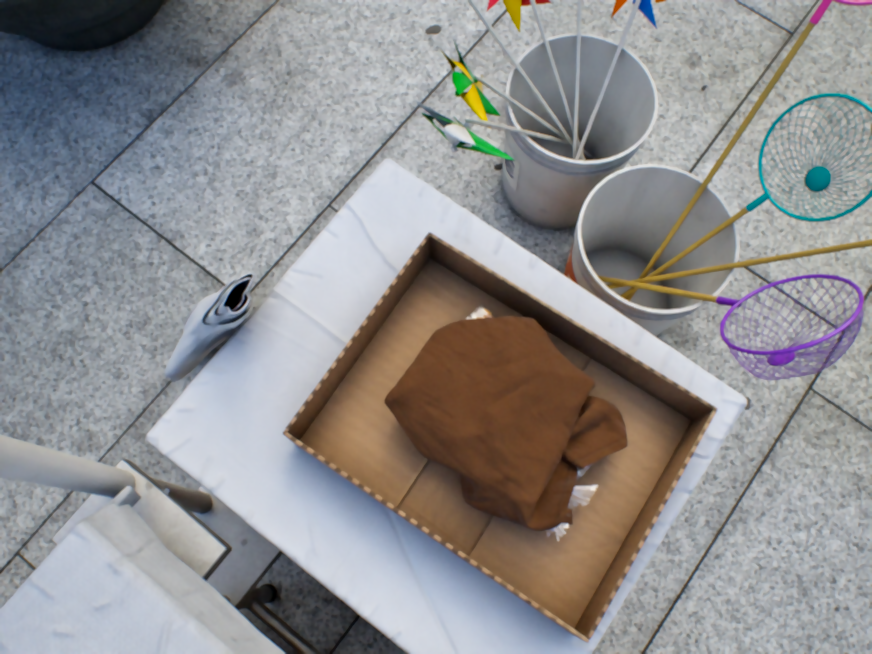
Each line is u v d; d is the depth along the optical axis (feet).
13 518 4.568
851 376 4.897
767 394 4.854
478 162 5.351
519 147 4.374
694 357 4.925
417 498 2.557
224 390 2.678
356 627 4.401
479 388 2.412
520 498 2.305
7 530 4.546
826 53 5.674
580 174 4.322
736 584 4.497
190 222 5.186
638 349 2.740
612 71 4.474
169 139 5.384
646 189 4.387
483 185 5.295
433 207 2.906
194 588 2.276
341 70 5.577
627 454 2.597
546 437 2.370
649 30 5.716
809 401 4.847
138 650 2.059
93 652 2.056
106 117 5.434
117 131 5.399
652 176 4.253
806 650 4.387
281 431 2.635
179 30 5.673
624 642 4.389
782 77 5.603
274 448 2.616
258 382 2.688
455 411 2.377
